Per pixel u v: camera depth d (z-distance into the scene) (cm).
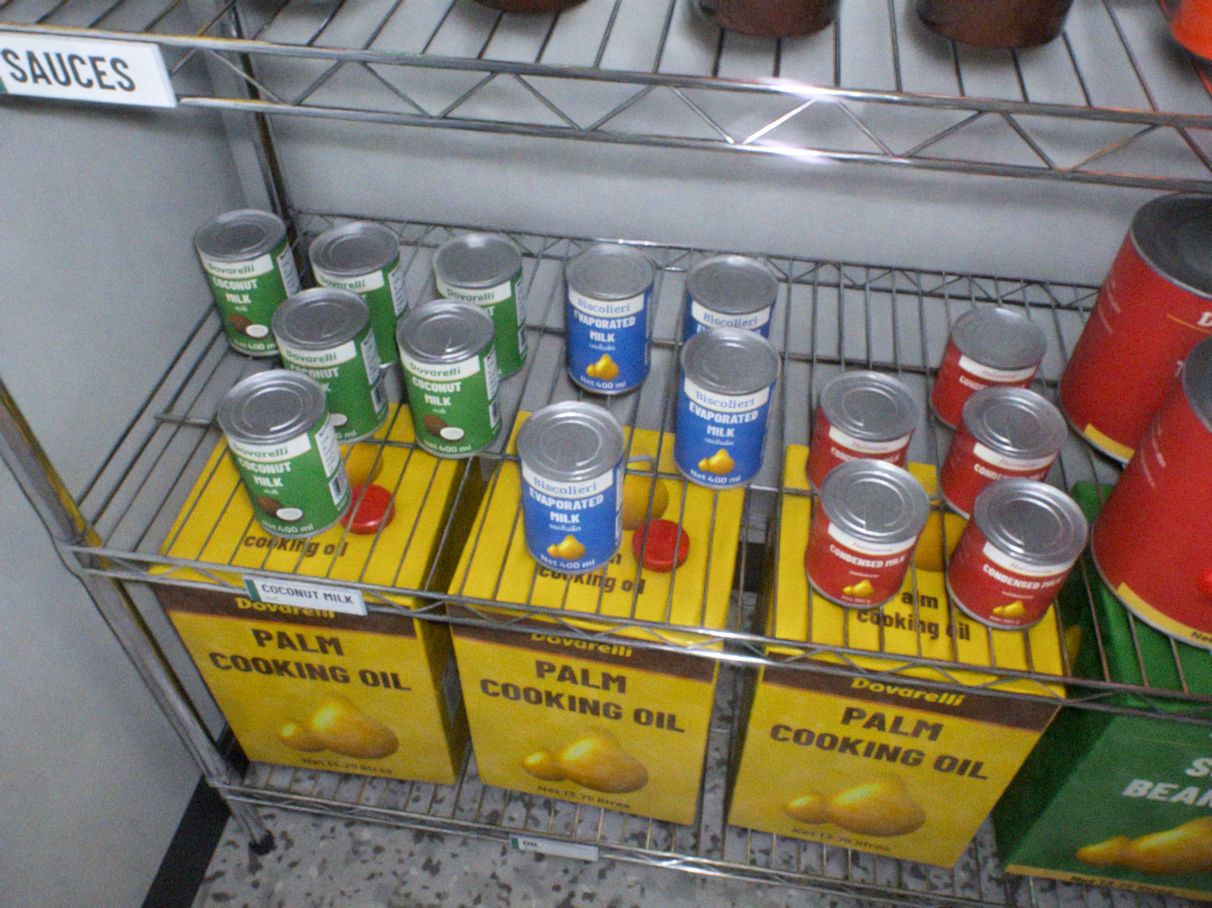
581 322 84.6
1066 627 90.9
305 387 74.3
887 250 103.7
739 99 94.3
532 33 92.7
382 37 95.2
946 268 104.1
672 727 90.4
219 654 92.8
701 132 97.3
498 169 103.8
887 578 71.5
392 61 44.0
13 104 74.5
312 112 46.5
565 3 46.0
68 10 79.3
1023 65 88.0
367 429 85.0
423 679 91.5
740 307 81.3
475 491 102.9
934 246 102.5
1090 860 96.9
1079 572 89.3
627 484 91.8
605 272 84.5
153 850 107.7
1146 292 75.7
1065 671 90.0
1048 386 113.3
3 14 72.5
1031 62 87.8
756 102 94.2
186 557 85.7
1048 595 70.2
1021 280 101.8
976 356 81.7
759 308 80.8
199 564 76.3
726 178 100.5
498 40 93.7
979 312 85.5
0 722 81.0
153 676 92.0
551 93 96.7
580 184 103.6
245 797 109.7
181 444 103.8
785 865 121.9
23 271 77.6
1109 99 89.0
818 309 110.4
